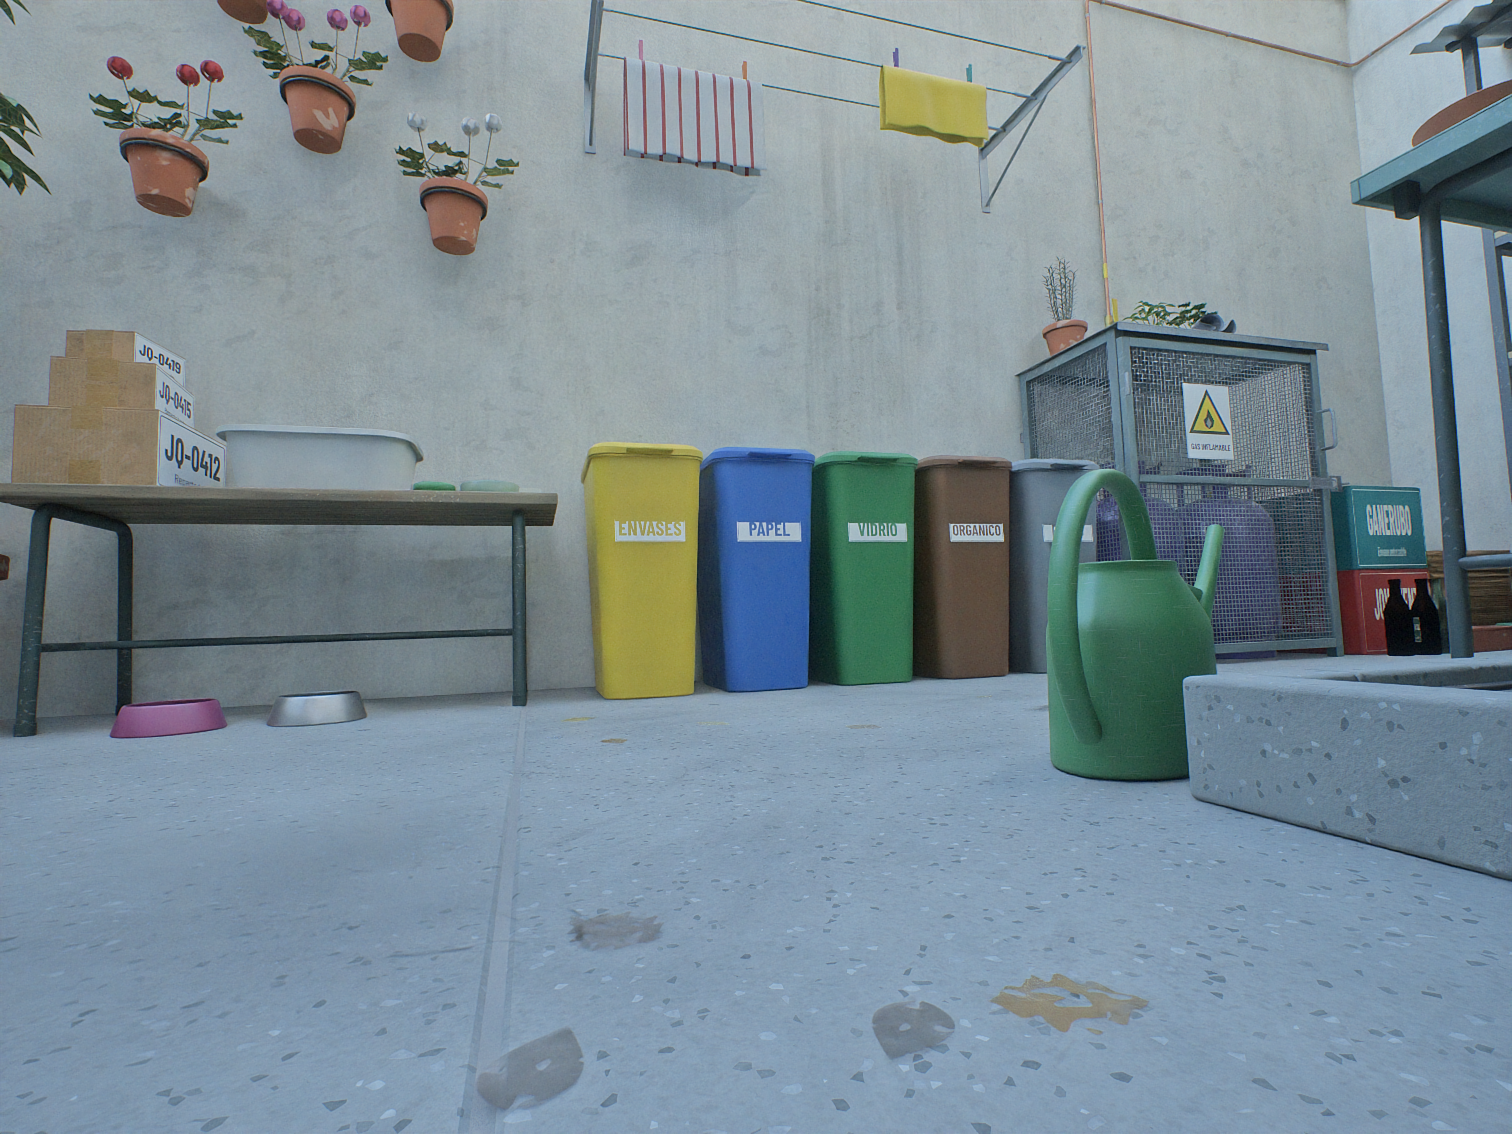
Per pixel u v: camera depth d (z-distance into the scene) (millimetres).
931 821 574
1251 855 472
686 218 2141
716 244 2161
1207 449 2057
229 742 1131
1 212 1667
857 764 806
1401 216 1006
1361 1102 236
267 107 1844
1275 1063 258
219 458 1656
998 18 2530
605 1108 245
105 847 576
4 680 1599
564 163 2050
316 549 1794
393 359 1880
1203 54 2797
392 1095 256
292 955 370
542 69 2055
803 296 2229
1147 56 2714
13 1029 308
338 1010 315
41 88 1709
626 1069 266
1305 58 2959
